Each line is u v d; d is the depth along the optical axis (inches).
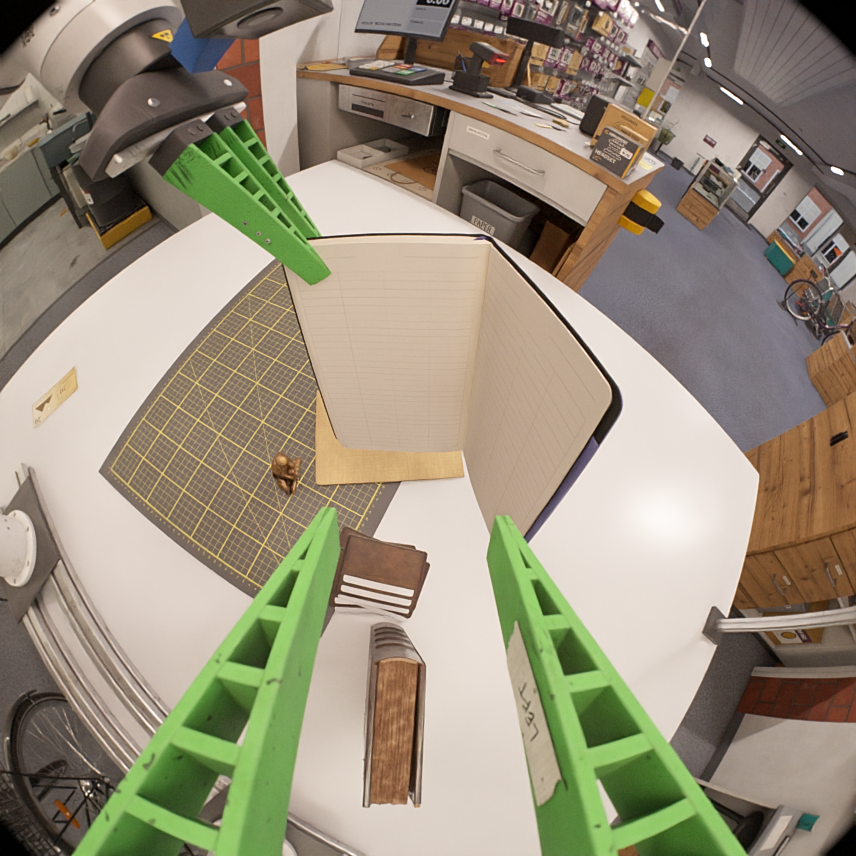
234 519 16.31
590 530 19.45
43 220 64.49
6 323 46.10
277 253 6.42
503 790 12.49
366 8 22.99
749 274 125.95
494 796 12.28
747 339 91.32
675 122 183.26
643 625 17.45
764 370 86.58
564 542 18.91
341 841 9.86
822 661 30.52
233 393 19.00
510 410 7.42
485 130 25.02
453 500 18.88
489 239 6.87
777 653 41.93
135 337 19.38
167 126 3.19
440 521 18.31
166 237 64.08
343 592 14.76
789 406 83.37
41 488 13.82
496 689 15.11
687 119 172.01
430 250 6.76
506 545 3.12
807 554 27.31
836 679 21.78
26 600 9.59
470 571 17.49
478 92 25.79
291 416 19.08
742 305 102.82
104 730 8.48
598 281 79.68
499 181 42.46
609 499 20.48
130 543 14.51
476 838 10.82
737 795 17.52
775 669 38.59
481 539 18.26
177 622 13.60
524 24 21.91
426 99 24.87
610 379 4.09
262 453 17.96
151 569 14.32
